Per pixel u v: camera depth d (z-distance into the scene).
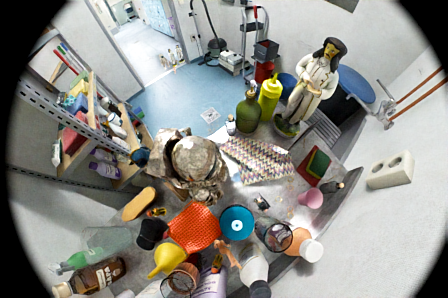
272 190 0.421
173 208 0.401
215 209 0.402
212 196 0.271
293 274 0.249
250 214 0.239
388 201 0.181
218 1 1.242
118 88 1.433
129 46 2.582
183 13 1.181
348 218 0.265
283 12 0.890
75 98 0.436
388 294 0.061
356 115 1.015
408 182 0.152
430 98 0.160
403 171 0.157
